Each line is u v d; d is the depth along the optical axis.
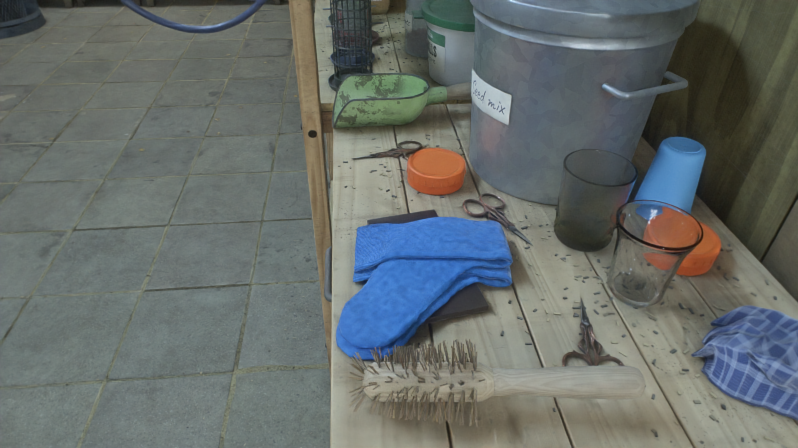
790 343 0.479
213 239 2.002
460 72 1.051
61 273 1.848
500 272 0.580
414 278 0.561
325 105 1.030
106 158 2.457
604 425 0.456
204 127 2.706
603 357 0.508
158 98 2.973
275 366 1.546
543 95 0.620
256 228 2.057
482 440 0.444
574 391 0.431
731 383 0.481
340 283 0.591
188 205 2.171
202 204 2.178
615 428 0.454
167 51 3.553
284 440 1.365
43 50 3.547
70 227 2.051
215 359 1.564
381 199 0.719
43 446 1.348
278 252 1.946
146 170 2.379
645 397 0.479
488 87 0.669
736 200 0.679
